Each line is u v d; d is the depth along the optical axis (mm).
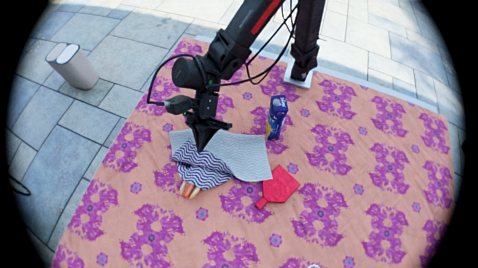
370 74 1914
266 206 521
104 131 1581
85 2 2430
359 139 610
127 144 587
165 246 474
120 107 1681
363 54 2038
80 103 1696
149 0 2386
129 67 1879
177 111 411
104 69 1869
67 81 1691
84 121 1618
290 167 568
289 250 477
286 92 681
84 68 1605
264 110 648
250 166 555
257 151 583
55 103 1695
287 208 520
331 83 704
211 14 2249
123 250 465
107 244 469
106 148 1518
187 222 500
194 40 783
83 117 1634
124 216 501
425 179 556
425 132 628
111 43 2032
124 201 517
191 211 512
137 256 461
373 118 645
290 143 600
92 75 1718
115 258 456
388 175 561
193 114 523
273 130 540
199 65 403
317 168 568
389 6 2543
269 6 355
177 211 511
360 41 2130
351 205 524
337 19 2290
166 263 458
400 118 649
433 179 556
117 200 517
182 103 416
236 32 386
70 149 1505
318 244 483
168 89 676
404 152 594
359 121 639
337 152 590
